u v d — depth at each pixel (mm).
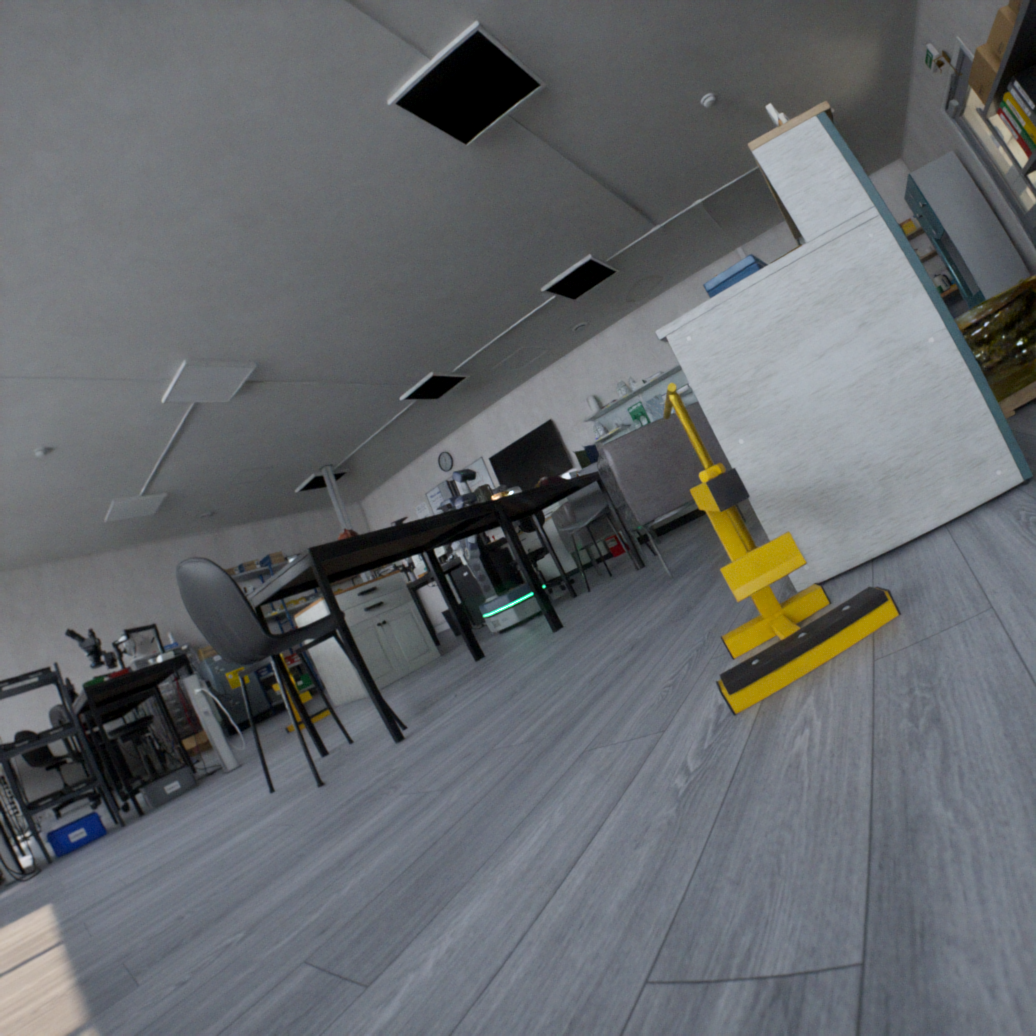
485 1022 248
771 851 408
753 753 614
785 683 777
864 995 216
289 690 1506
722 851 434
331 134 1943
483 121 2449
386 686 3039
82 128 981
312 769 1116
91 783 1048
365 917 428
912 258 1167
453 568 5451
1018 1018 157
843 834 393
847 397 1200
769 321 1238
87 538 3060
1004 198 3799
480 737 1139
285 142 1799
